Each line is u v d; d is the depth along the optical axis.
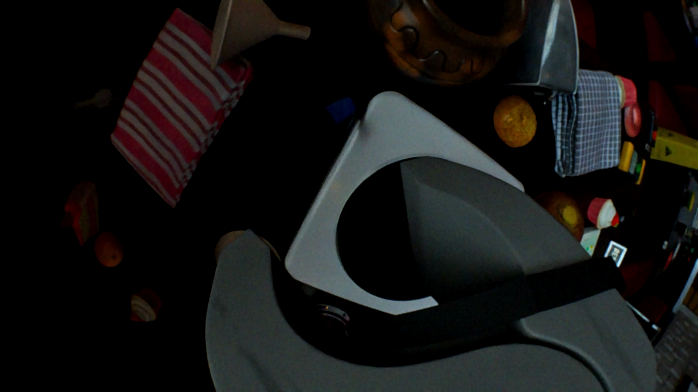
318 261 0.282
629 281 1.099
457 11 0.240
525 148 0.331
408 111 0.245
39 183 0.152
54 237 0.189
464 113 0.306
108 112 0.235
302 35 0.242
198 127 0.258
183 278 0.329
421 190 0.079
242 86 0.257
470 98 0.301
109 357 0.267
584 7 0.513
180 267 0.323
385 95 0.238
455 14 0.245
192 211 0.300
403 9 0.157
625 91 0.264
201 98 0.251
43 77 0.116
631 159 0.350
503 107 0.287
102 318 0.293
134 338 0.399
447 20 0.132
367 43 0.269
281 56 0.261
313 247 0.276
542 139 0.331
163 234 0.304
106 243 0.245
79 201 0.218
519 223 0.051
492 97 0.304
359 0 0.251
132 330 0.401
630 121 0.324
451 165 0.085
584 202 0.384
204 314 0.354
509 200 0.058
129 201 0.281
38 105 0.123
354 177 0.258
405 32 0.168
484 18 0.219
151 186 0.269
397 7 0.159
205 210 0.303
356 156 0.252
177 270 0.324
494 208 0.057
